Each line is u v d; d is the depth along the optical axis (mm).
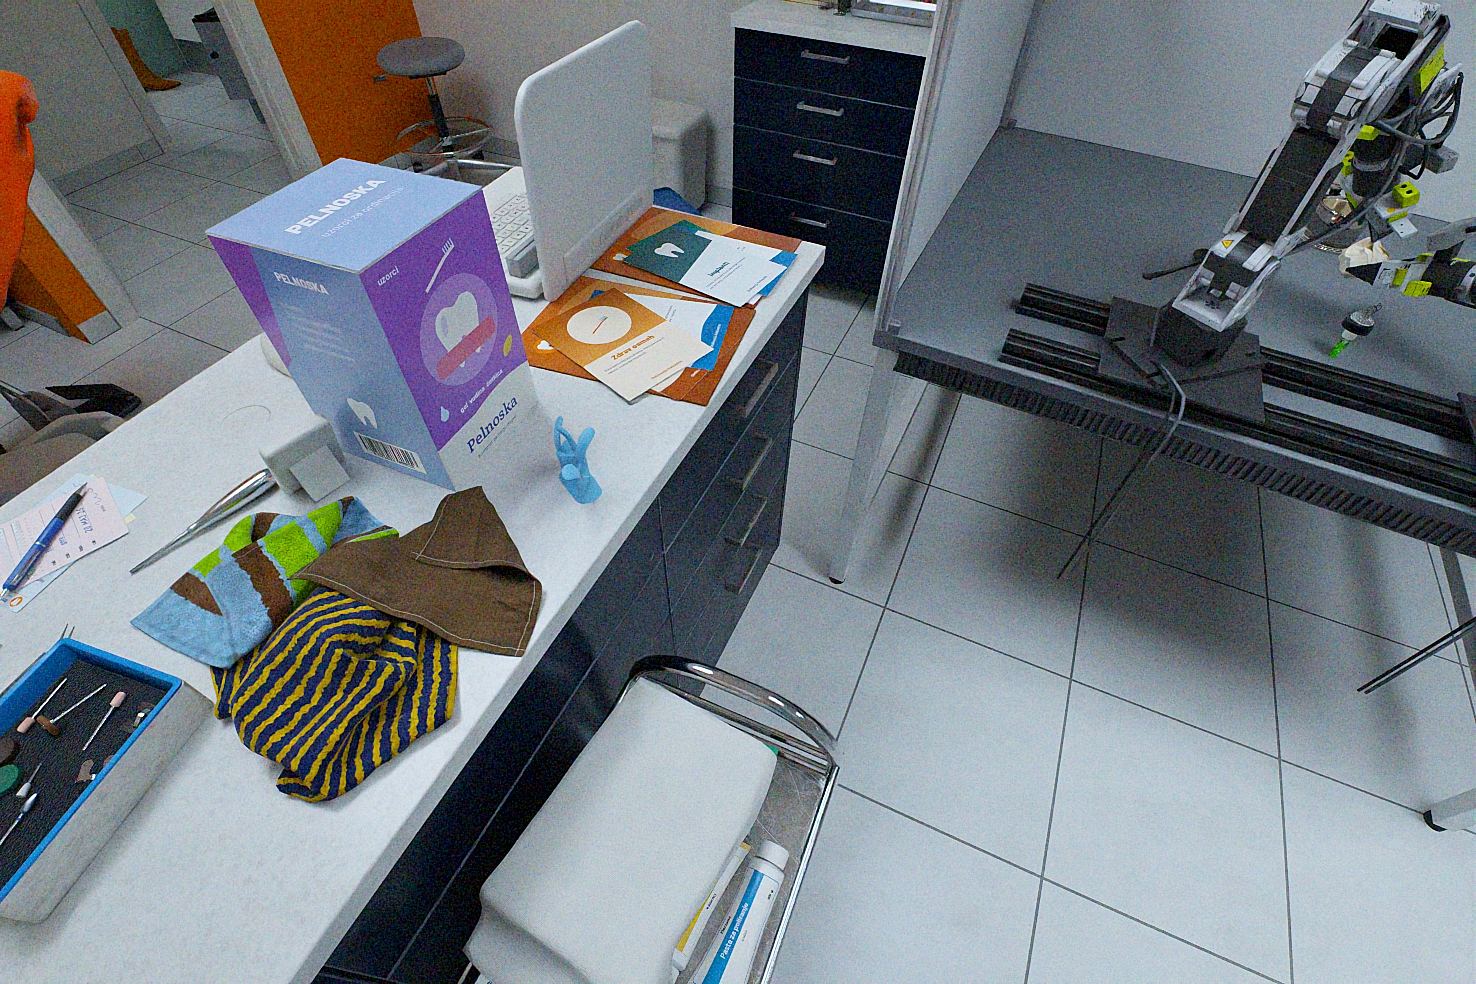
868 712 1464
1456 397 1025
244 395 780
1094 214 1399
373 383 597
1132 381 959
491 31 2902
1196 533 1810
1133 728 1446
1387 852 1279
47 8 2755
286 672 501
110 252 2695
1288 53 1376
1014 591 1677
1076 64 1564
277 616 551
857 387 2190
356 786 493
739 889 660
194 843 464
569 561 632
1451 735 1437
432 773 501
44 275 2098
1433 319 1171
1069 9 1499
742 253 993
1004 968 1155
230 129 3554
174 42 4121
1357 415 990
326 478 674
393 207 559
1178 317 953
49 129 2904
